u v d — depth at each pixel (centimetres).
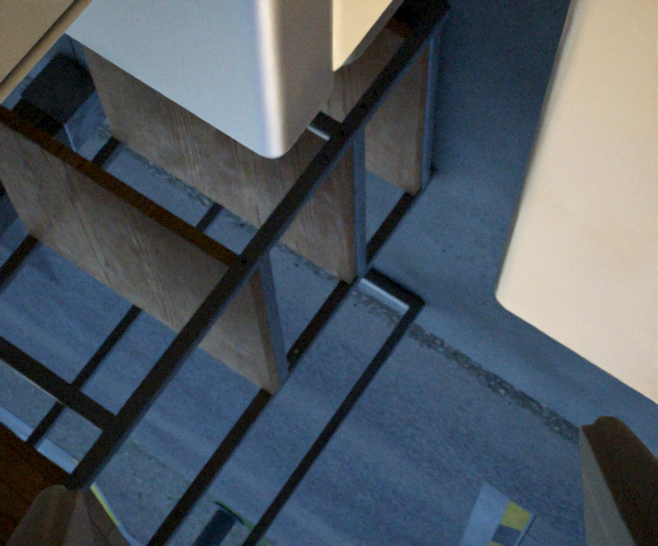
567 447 293.0
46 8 19.1
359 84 202.6
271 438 460.7
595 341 25.1
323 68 26.9
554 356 256.6
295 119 27.1
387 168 219.7
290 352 211.6
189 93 27.4
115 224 186.1
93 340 511.6
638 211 20.5
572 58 18.4
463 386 302.3
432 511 407.2
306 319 332.7
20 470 160.0
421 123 203.1
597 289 23.4
